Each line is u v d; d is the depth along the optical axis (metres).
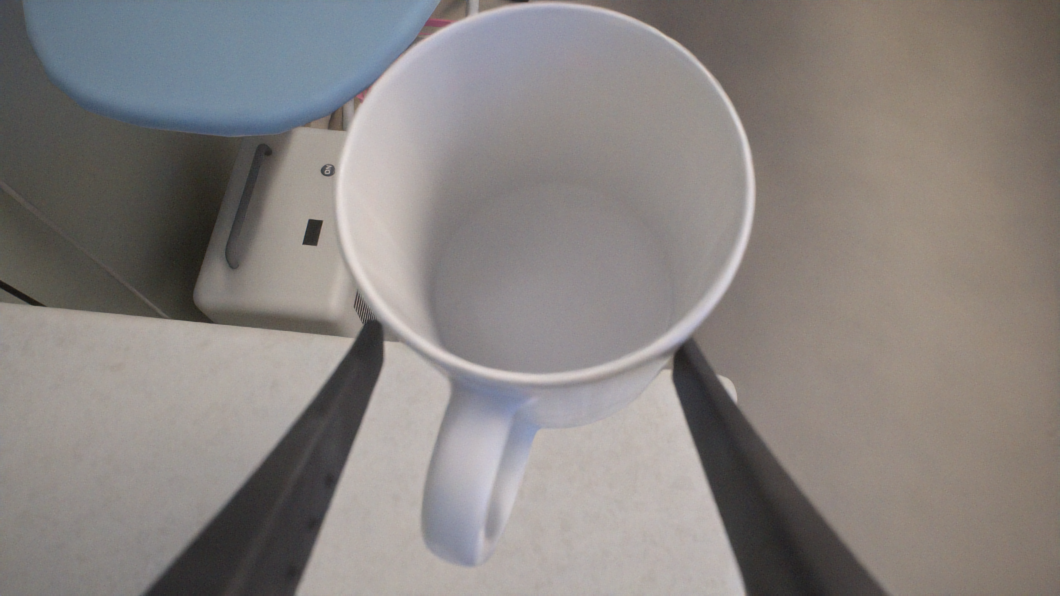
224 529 0.079
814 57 1.665
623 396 0.159
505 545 0.371
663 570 0.370
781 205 1.482
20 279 0.642
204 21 0.471
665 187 0.174
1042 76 1.686
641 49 0.138
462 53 0.143
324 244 0.873
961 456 1.276
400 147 0.151
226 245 0.835
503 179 0.201
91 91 0.442
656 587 0.367
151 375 0.397
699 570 0.372
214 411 0.391
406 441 0.390
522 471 0.188
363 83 0.470
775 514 0.088
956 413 1.310
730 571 0.373
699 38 1.667
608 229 0.214
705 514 0.384
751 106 1.590
